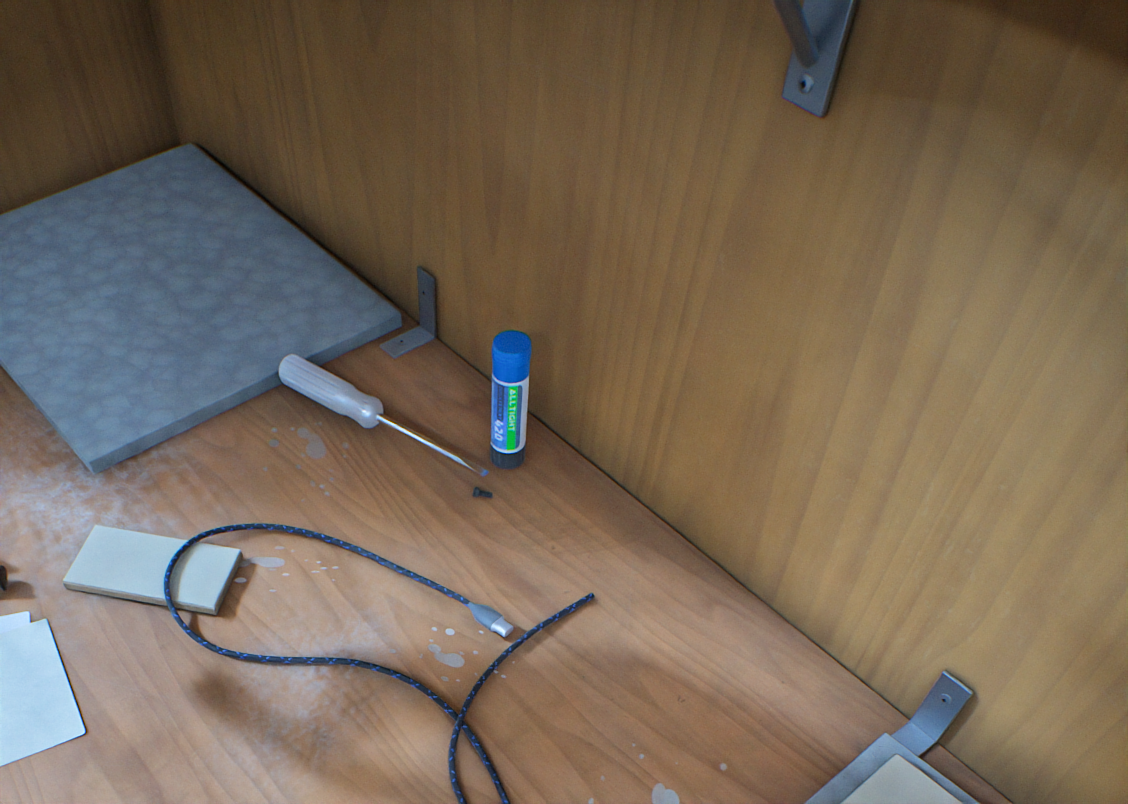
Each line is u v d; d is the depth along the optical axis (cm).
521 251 65.7
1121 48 34.4
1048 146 37.8
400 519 69.2
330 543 68.1
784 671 62.0
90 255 83.8
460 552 67.5
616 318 61.9
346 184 78.3
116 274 82.3
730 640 63.3
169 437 73.7
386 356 78.3
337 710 60.9
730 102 47.5
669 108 50.5
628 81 51.6
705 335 56.8
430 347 78.8
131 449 72.3
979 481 47.9
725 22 45.5
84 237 85.1
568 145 57.3
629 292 59.8
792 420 55.1
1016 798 56.9
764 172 48.1
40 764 59.2
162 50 90.7
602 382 66.4
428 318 78.4
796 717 60.3
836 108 43.6
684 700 61.0
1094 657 48.0
